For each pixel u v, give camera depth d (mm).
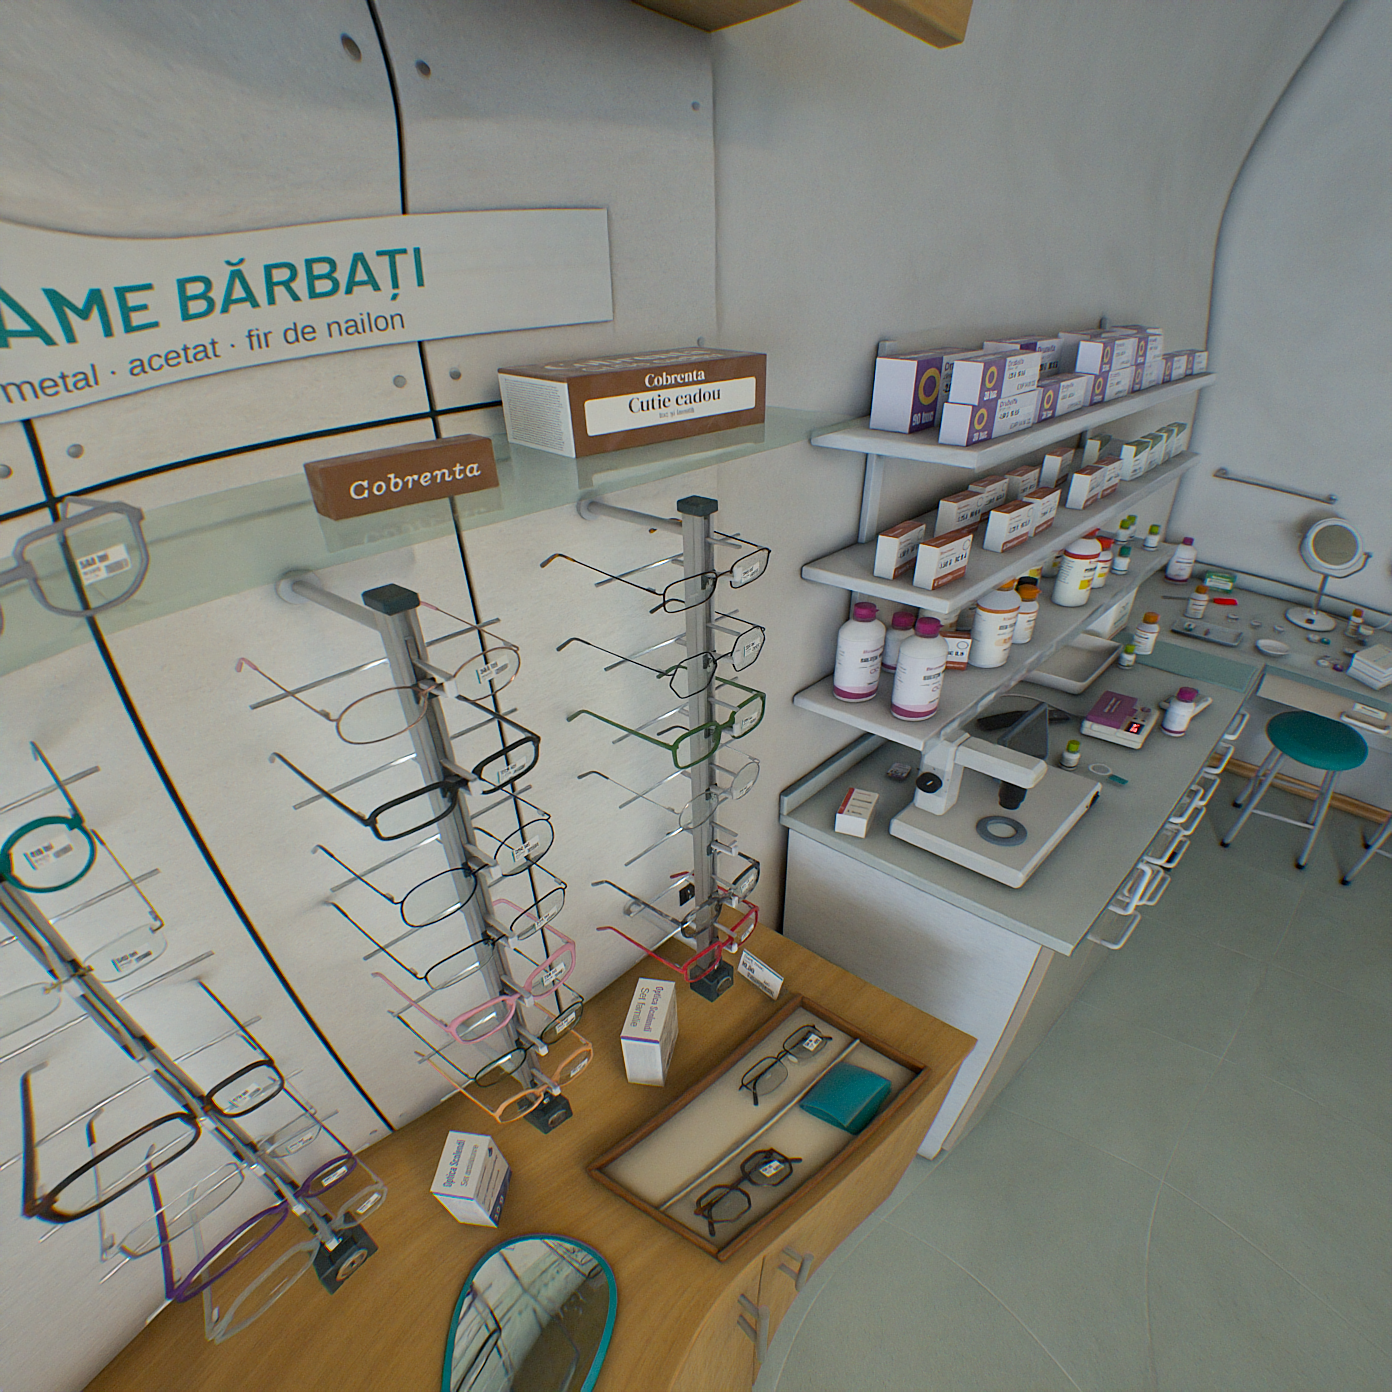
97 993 413
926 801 1234
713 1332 773
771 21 657
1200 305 2022
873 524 1131
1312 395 2044
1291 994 1841
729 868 1263
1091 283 1402
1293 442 2154
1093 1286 1303
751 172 728
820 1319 1254
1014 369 874
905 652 1063
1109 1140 1533
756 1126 900
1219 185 1819
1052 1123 1598
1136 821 1280
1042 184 1140
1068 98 1099
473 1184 719
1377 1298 1362
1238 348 2122
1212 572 2433
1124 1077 1690
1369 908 2083
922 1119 1050
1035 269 1219
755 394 638
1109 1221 1379
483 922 648
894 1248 1351
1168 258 1701
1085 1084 1687
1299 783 2596
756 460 909
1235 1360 1277
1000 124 993
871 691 1162
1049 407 988
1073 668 1736
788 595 1071
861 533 1130
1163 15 1205
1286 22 1598
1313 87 1806
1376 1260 1395
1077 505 1262
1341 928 2027
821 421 969
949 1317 1260
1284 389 2093
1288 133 1834
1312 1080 1621
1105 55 1127
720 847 857
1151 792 1346
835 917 1346
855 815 1240
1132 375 1186
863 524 1121
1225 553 2452
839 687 1159
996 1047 1247
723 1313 778
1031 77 1003
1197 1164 1467
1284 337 2013
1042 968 1106
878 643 1114
